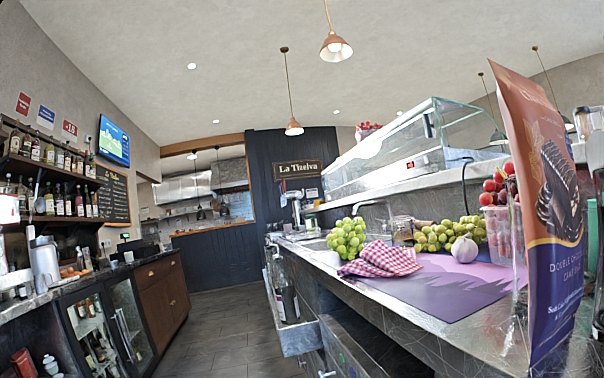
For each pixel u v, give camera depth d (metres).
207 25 1.355
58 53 0.643
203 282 4.194
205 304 3.364
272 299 1.315
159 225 5.787
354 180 1.239
